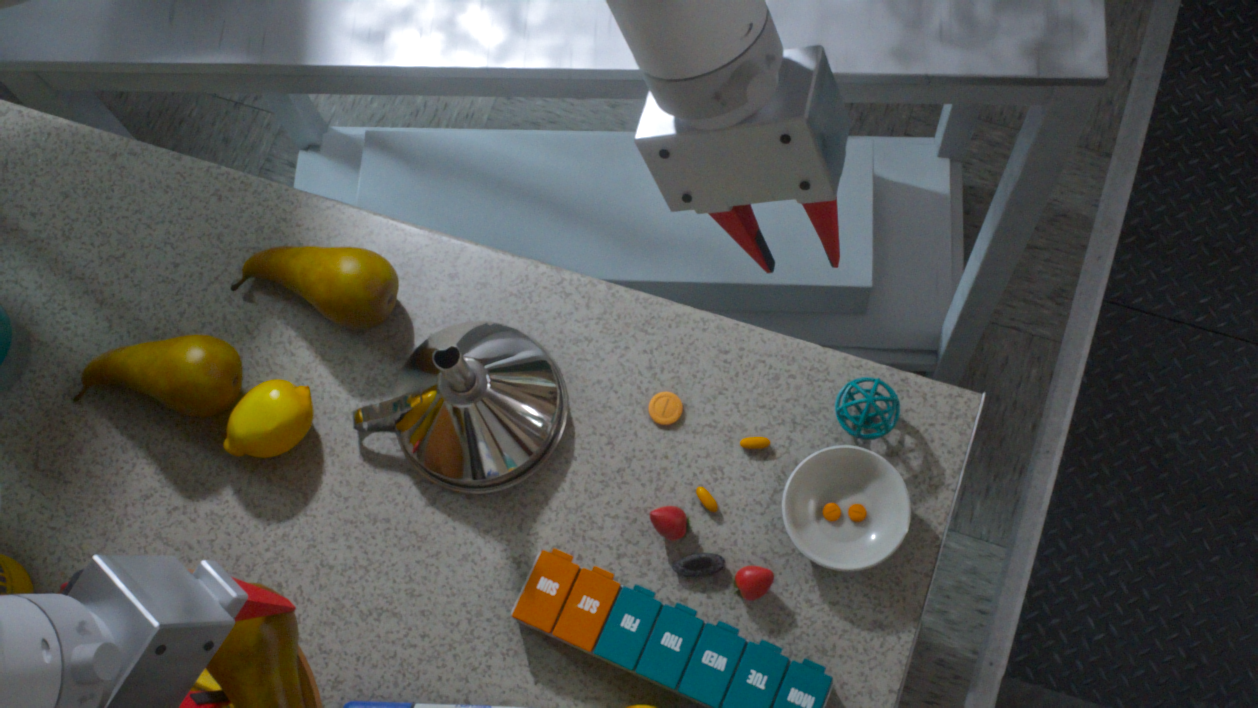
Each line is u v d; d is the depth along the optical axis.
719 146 0.760
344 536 1.004
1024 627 1.837
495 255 1.065
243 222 1.088
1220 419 1.907
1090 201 2.020
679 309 1.041
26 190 1.110
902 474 0.991
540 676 0.963
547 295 1.052
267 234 1.084
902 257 1.853
